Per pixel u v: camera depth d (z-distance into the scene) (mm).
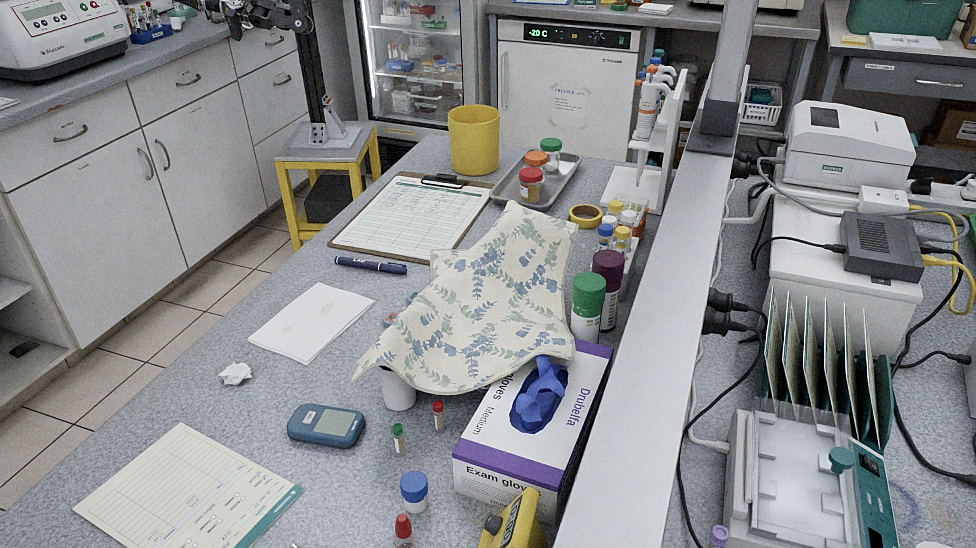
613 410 570
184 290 2634
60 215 2011
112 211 2182
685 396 583
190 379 925
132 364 2283
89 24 2004
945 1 2258
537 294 974
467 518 738
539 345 865
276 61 2801
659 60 1197
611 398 582
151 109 2249
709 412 862
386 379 835
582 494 501
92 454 818
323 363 948
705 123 1025
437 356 854
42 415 2094
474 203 1320
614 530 476
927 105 2926
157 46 2253
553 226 979
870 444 808
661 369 611
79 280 2116
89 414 2096
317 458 809
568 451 727
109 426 856
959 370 919
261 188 2870
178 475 786
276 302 1067
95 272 2166
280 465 801
